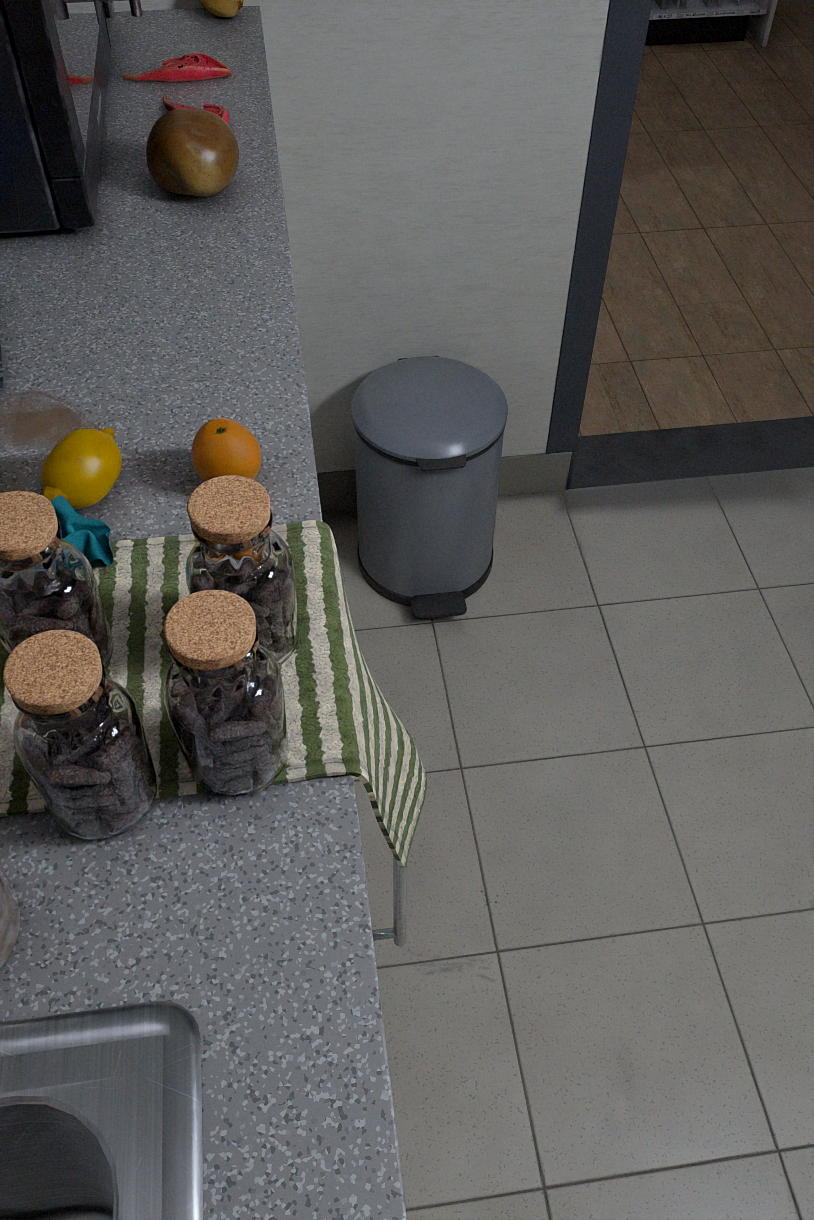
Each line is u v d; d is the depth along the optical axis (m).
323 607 0.695
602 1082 1.378
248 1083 0.511
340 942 0.556
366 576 1.911
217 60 1.201
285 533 0.737
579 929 1.511
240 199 1.032
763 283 2.557
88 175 0.963
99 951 0.551
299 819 0.602
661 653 1.831
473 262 1.673
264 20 1.359
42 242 0.979
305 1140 0.495
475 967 1.474
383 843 1.593
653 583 1.934
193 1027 0.524
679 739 1.719
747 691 1.781
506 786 1.659
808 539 2.010
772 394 2.287
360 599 1.900
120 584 0.708
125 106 1.153
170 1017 0.526
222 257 0.967
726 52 3.388
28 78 0.865
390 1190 0.482
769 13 3.344
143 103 1.158
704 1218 1.280
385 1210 0.477
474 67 1.442
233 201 1.030
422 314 1.733
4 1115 0.512
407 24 1.388
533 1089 1.372
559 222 1.640
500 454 1.726
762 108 3.143
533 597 1.909
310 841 0.593
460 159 1.540
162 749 0.626
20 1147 0.544
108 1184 0.571
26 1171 0.570
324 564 0.720
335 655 0.671
